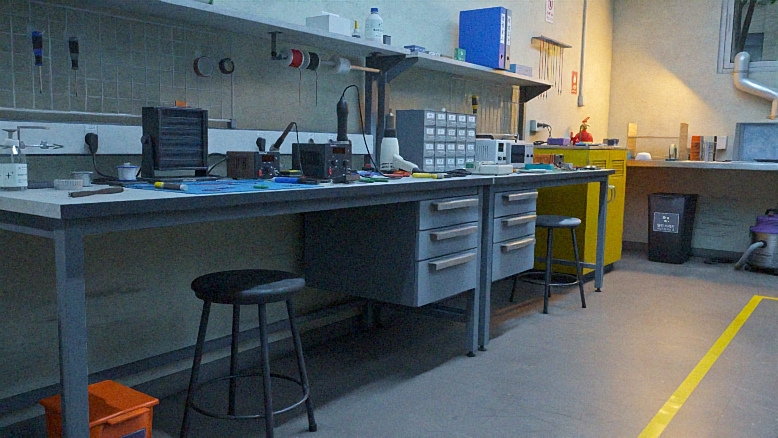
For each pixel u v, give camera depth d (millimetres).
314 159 2315
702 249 5459
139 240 2154
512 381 2493
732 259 5304
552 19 4676
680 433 2063
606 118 5802
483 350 2851
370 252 2482
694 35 5373
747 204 5244
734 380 2548
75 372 1349
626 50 5700
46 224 1354
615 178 4639
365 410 2196
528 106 4479
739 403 2317
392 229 2412
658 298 3928
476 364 2679
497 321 3345
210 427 2044
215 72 2345
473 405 2255
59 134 1823
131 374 2170
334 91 2867
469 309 2754
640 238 5758
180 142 1915
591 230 4293
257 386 2394
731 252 5332
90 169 1998
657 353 2868
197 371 1833
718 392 2418
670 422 2144
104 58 2005
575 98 5166
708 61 5328
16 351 1865
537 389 2415
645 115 5650
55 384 1921
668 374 2602
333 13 2821
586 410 2230
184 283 2311
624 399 2334
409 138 3054
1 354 1833
